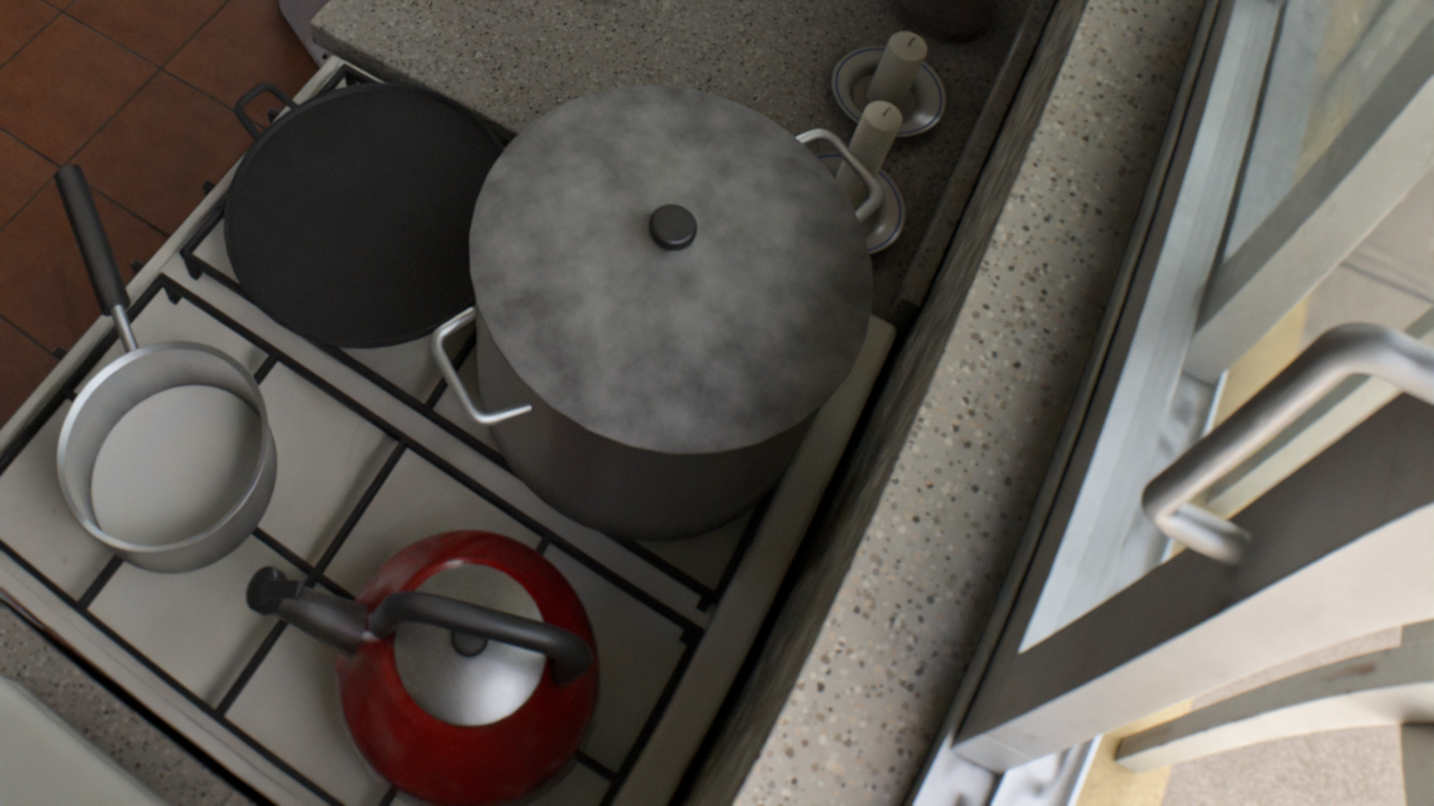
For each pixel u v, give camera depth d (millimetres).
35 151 2122
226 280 991
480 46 1157
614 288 753
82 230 916
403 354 992
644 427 708
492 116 1106
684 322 739
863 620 499
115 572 860
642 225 779
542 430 771
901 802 452
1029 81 978
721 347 731
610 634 860
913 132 1070
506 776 701
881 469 664
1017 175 633
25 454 944
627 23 1173
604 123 836
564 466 789
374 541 902
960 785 449
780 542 841
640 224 780
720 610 816
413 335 950
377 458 940
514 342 741
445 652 700
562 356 733
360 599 774
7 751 694
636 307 745
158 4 2327
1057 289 592
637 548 859
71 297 1949
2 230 2026
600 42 1159
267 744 816
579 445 747
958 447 544
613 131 831
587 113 844
